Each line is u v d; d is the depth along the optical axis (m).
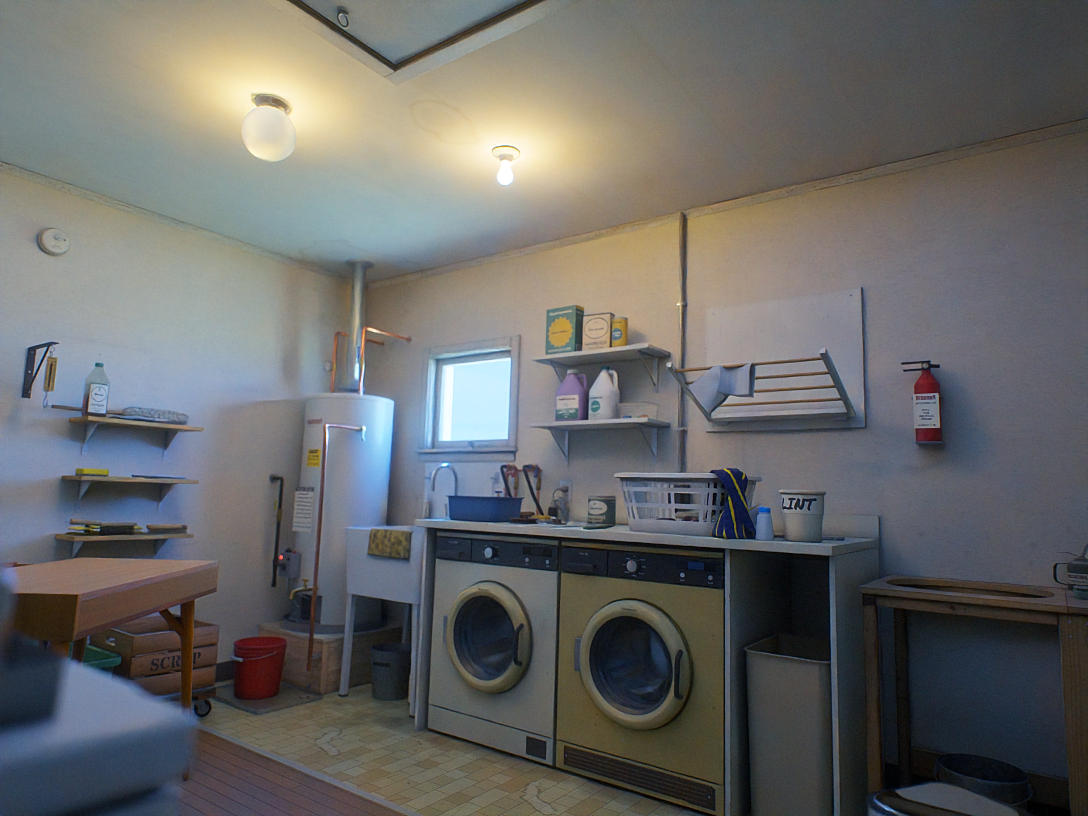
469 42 2.174
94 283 3.428
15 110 2.687
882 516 2.763
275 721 3.202
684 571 2.508
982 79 2.302
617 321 3.396
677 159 2.906
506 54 2.251
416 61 2.281
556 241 3.856
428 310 4.424
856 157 2.842
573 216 3.529
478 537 3.089
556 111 2.574
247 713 3.303
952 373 2.682
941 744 2.557
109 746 0.568
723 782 2.342
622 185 3.163
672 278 3.437
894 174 2.892
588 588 2.735
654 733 2.504
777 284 3.125
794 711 2.268
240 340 4.033
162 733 0.601
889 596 2.196
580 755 2.664
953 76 2.291
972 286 2.678
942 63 2.227
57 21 2.160
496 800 2.446
